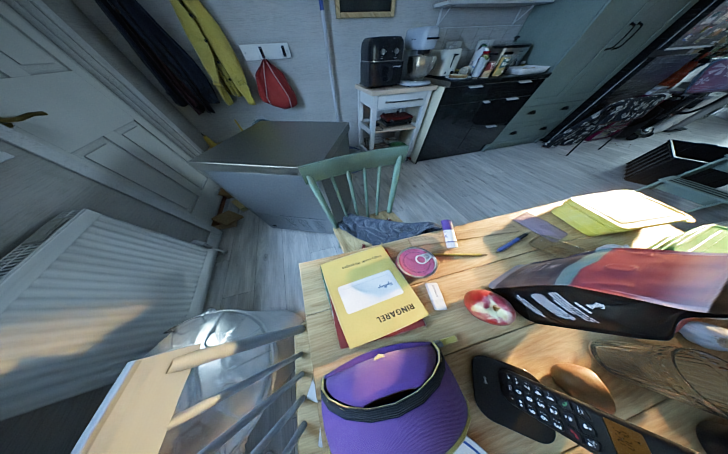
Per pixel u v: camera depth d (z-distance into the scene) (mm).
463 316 307
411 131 1812
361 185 1711
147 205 860
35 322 412
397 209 1447
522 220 454
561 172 1746
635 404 228
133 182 913
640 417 220
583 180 1639
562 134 1919
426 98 1370
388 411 167
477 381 239
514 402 212
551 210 484
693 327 262
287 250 1194
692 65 1642
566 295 217
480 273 362
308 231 1310
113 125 905
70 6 837
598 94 1690
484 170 1824
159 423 198
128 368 190
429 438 156
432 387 185
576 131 1901
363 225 720
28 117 587
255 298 972
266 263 1128
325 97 1532
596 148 2079
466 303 300
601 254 238
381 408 169
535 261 377
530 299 266
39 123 649
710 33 1305
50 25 744
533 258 382
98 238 572
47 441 424
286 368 553
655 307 165
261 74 1217
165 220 924
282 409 670
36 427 417
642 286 173
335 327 294
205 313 542
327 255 1154
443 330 293
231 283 1040
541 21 1319
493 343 278
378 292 329
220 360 436
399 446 153
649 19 1196
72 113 756
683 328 269
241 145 787
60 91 742
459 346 277
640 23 1187
